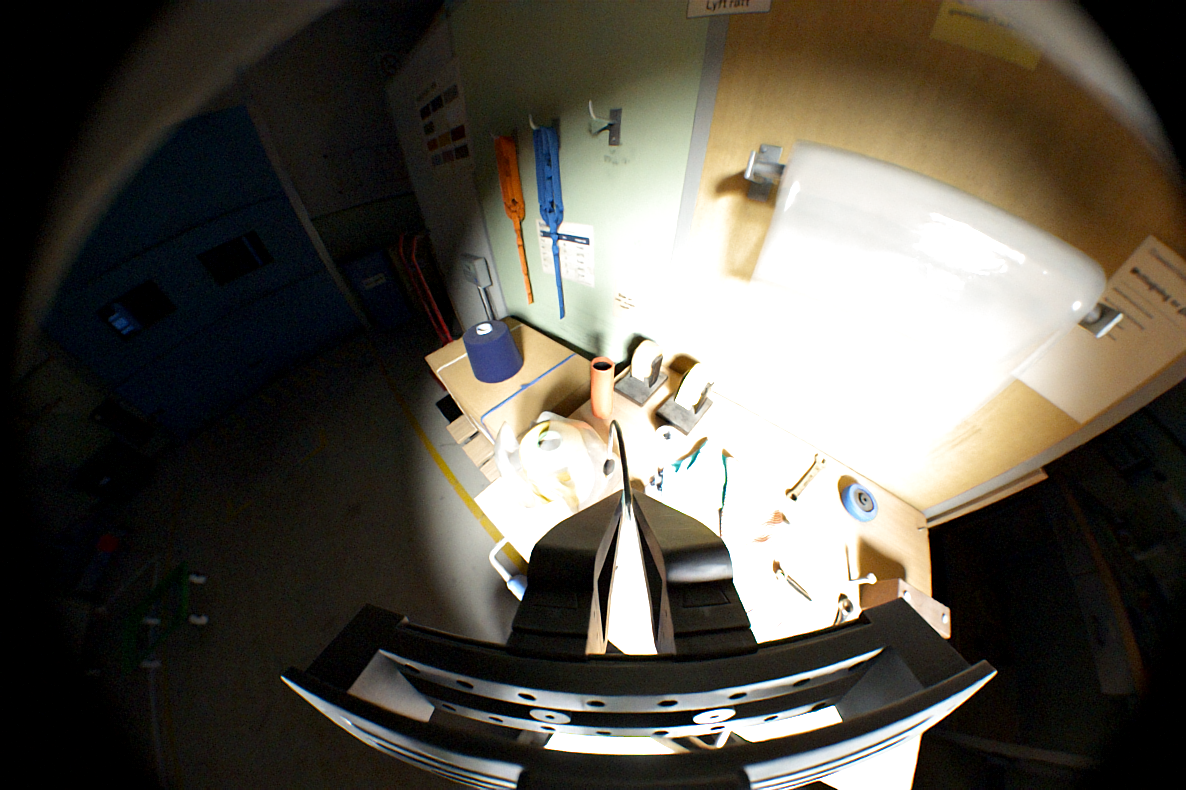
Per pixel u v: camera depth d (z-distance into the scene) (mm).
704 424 658
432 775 438
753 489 529
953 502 402
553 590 56
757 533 454
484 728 596
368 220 1956
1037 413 217
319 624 698
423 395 1760
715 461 561
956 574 796
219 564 678
